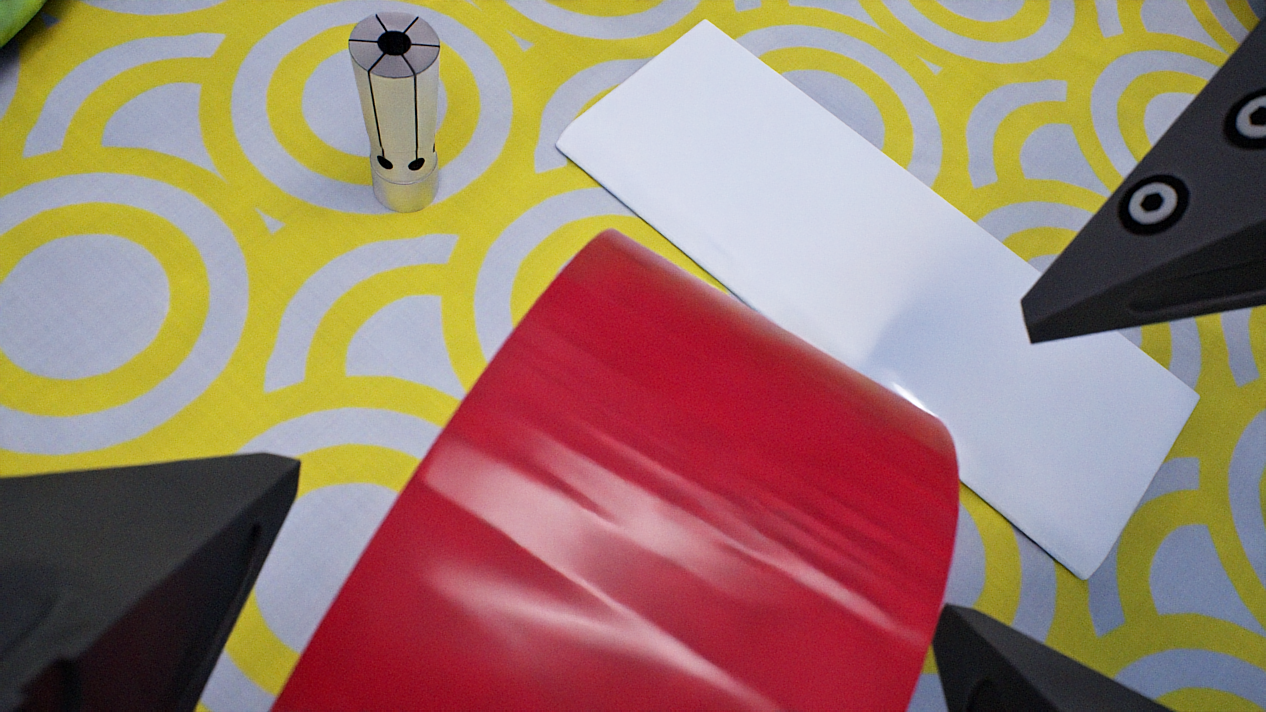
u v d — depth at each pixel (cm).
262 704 22.1
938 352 28.4
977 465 27.0
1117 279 11.8
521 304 27.8
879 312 28.7
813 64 33.9
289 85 30.0
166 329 25.8
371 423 25.5
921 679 24.7
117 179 27.5
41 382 24.6
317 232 27.8
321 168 28.8
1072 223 32.4
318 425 25.2
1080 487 27.1
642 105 30.9
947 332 28.8
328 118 29.6
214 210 27.6
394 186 27.4
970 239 30.5
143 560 7.0
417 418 25.7
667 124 30.7
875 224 30.2
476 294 27.7
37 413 24.2
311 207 28.1
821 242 29.5
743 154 30.6
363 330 26.6
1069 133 34.3
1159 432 28.4
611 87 31.9
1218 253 11.3
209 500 8.6
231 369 25.5
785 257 29.1
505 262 28.3
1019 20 36.6
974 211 32.0
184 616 7.5
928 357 28.3
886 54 34.7
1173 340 30.9
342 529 24.1
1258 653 26.5
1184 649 26.2
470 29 32.1
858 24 35.1
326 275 27.2
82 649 5.6
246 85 29.7
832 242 29.6
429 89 24.3
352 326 26.6
